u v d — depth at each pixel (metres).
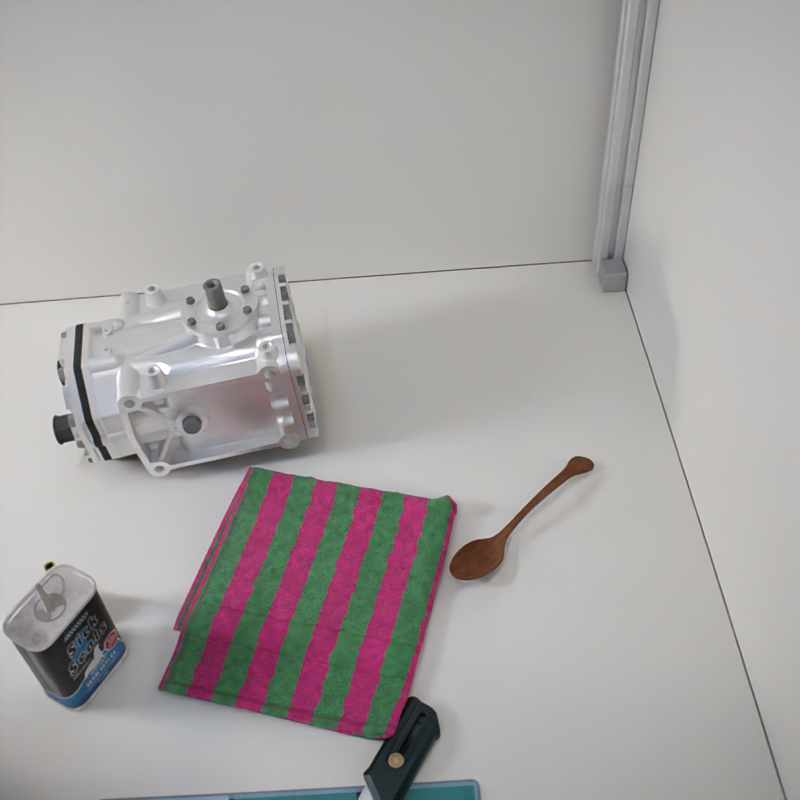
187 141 1.060
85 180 1.086
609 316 1.151
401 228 1.165
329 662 0.853
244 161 1.083
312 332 1.151
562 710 0.832
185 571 0.938
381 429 1.048
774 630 0.777
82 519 0.983
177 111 1.033
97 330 0.973
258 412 0.979
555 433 1.035
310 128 1.059
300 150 1.078
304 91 1.027
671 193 0.966
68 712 0.846
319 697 0.839
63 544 0.963
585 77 1.036
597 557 0.932
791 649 0.744
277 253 1.179
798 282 0.683
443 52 1.005
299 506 0.965
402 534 0.939
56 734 0.833
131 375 0.933
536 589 0.911
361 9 0.966
